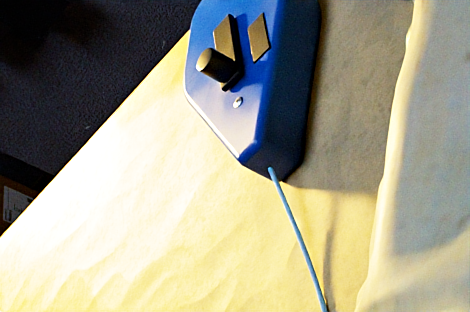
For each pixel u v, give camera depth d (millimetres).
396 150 133
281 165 442
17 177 2759
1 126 2114
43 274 602
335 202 417
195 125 532
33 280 609
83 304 549
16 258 641
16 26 1960
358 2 461
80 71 2042
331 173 426
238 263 453
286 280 421
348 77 444
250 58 465
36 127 2124
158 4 1957
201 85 490
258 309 428
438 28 136
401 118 134
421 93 133
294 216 434
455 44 133
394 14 436
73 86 2065
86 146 627
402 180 130
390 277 124
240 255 454
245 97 454
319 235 416
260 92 446
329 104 447
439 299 115
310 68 463
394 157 133
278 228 440
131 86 2078
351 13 462
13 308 615
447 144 128
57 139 2150
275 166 442
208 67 459
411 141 131
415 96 133
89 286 552
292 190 443
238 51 472
